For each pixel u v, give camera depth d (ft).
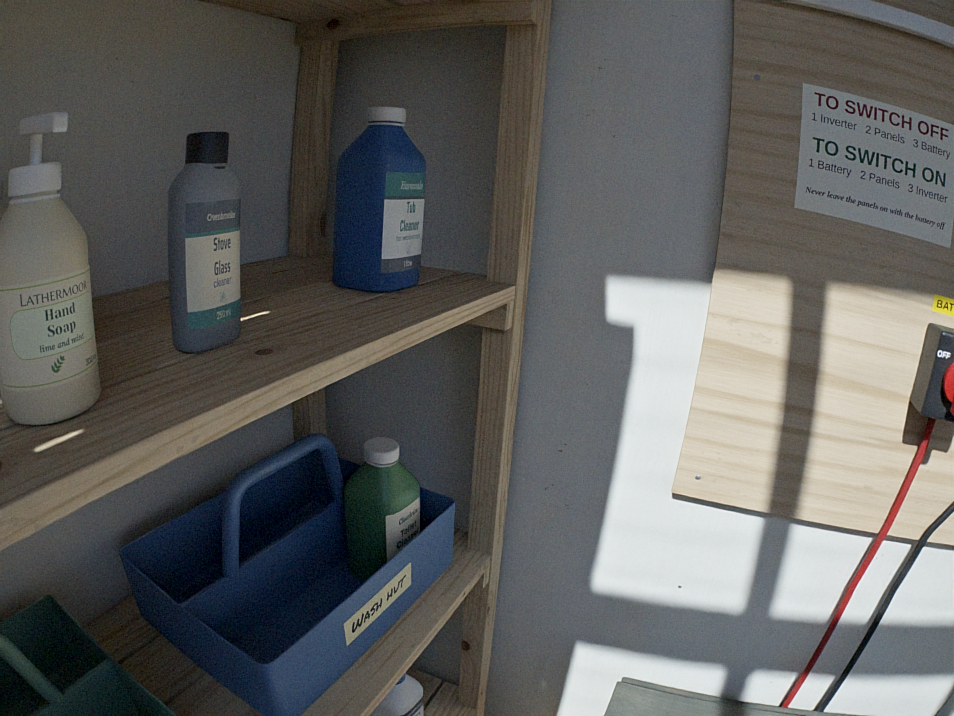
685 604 2.472
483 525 2.515
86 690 1.086
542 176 2.232
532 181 2.093
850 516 1.991
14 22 0.954
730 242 1.952
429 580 2.255
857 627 2.128
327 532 2.234
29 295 0.655
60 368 0.728
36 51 1.088
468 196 2.381
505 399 2.302
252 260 2.368
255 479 1.767
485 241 2.405
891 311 1.748
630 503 2.454
